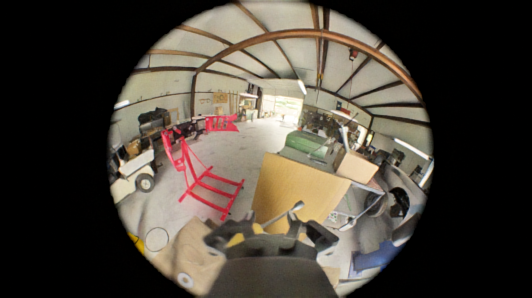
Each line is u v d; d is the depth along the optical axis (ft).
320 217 2.325
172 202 2.877
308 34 2.083
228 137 11.870
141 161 1.848
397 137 5.800
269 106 36.583
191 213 2.946
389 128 7.952
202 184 4.459
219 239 0.193
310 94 20.127
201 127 12.988
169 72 3.932
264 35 3.191
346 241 2.294
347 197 2.991
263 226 0.409
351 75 6.140
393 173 2.539
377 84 3.839
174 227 1.855
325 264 1.504
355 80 6.678
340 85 11.343
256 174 6.544
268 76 16.407
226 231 0.255
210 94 13.147
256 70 12.937
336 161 2.321
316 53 4.948
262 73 14.564
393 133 6.853
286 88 19.980
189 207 3.168
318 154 2.816
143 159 1.981
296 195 2.415
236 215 3.678
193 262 0.193
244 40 3.725
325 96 18.615
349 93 12.224
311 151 2.895
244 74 14.677
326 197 2.109
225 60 7.787
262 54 7.243
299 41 3.871
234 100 19.435
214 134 12.343
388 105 5.078
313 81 15.222
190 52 3.061
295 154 2.813
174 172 4.701
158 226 1.294
